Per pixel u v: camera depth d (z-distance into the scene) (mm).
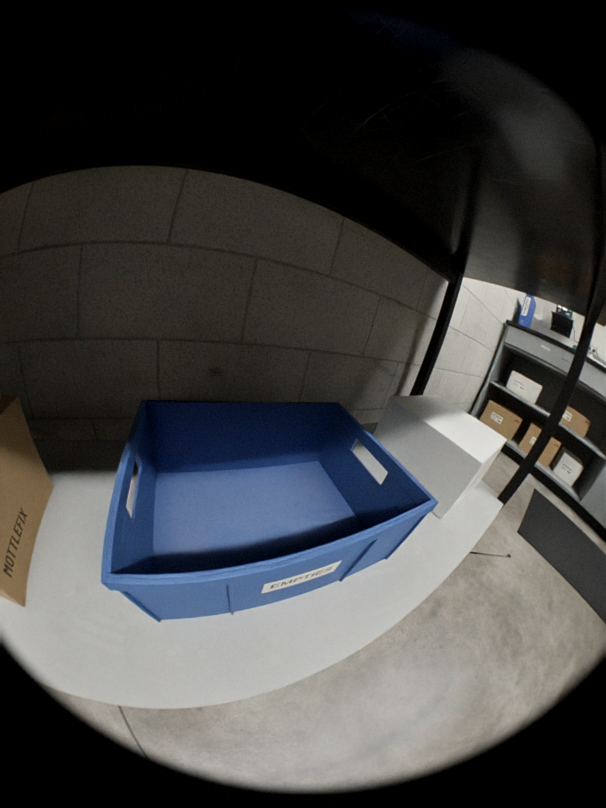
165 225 331
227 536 326
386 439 614
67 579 139
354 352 720
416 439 531
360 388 812
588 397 897
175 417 361
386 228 466
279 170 308
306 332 609
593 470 694
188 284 417
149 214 302
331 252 526
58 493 244
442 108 85
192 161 235
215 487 412
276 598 238
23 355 256
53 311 275
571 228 129
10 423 145
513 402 1510
